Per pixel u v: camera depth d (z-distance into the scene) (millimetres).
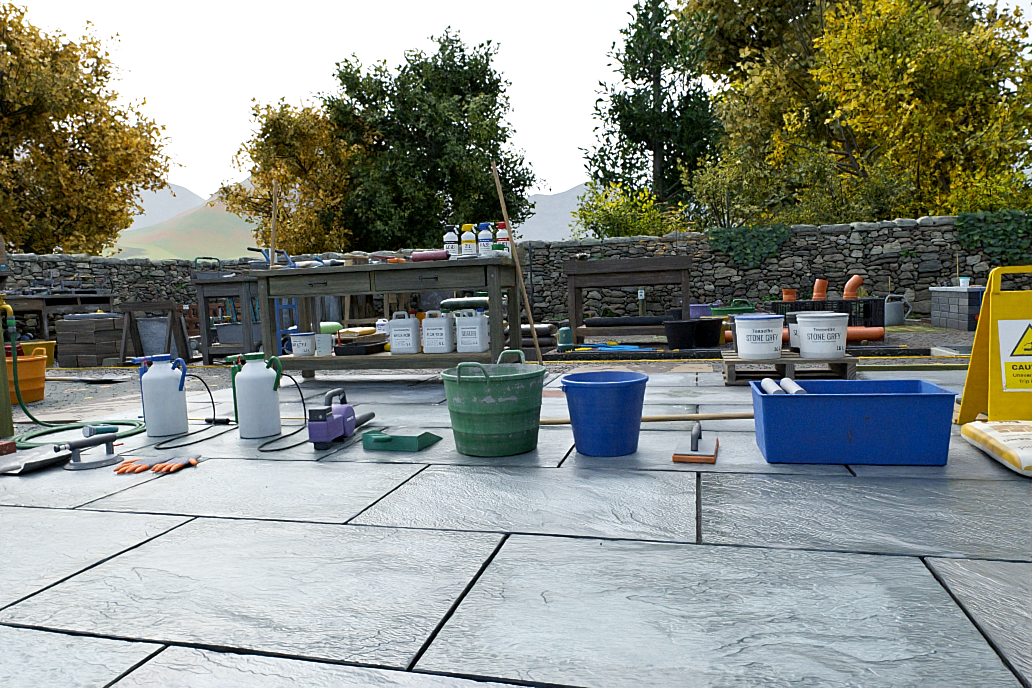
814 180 11579
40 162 30436
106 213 30789
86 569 1553
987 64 11323
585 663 1073
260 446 2731
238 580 1449
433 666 1084
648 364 5252
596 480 2084
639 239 10413
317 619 1258
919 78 12609
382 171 34436
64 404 4402
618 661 1075
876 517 1665
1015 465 1923
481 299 7341
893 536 1539
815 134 20257
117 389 5078
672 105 15712
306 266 4547
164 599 1370
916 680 993
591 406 2326
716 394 3571
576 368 5077
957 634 1113
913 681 991
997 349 2382
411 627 1215
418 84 37251
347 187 36993
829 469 2096
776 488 1931
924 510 1700
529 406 2437
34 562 1599
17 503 2097
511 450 2427
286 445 2765
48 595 1415
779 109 19783
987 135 10328
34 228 31727
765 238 9910
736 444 2470
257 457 2576
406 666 1090
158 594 1396
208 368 6385
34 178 29594
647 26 16808
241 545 1658
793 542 1532
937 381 3693
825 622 1170
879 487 1901
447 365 4328
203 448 2778
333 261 4768
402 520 1792
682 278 6676
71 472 2460
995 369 2376
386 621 1241
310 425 2639
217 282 6661
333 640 1179
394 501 1954
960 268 9318
